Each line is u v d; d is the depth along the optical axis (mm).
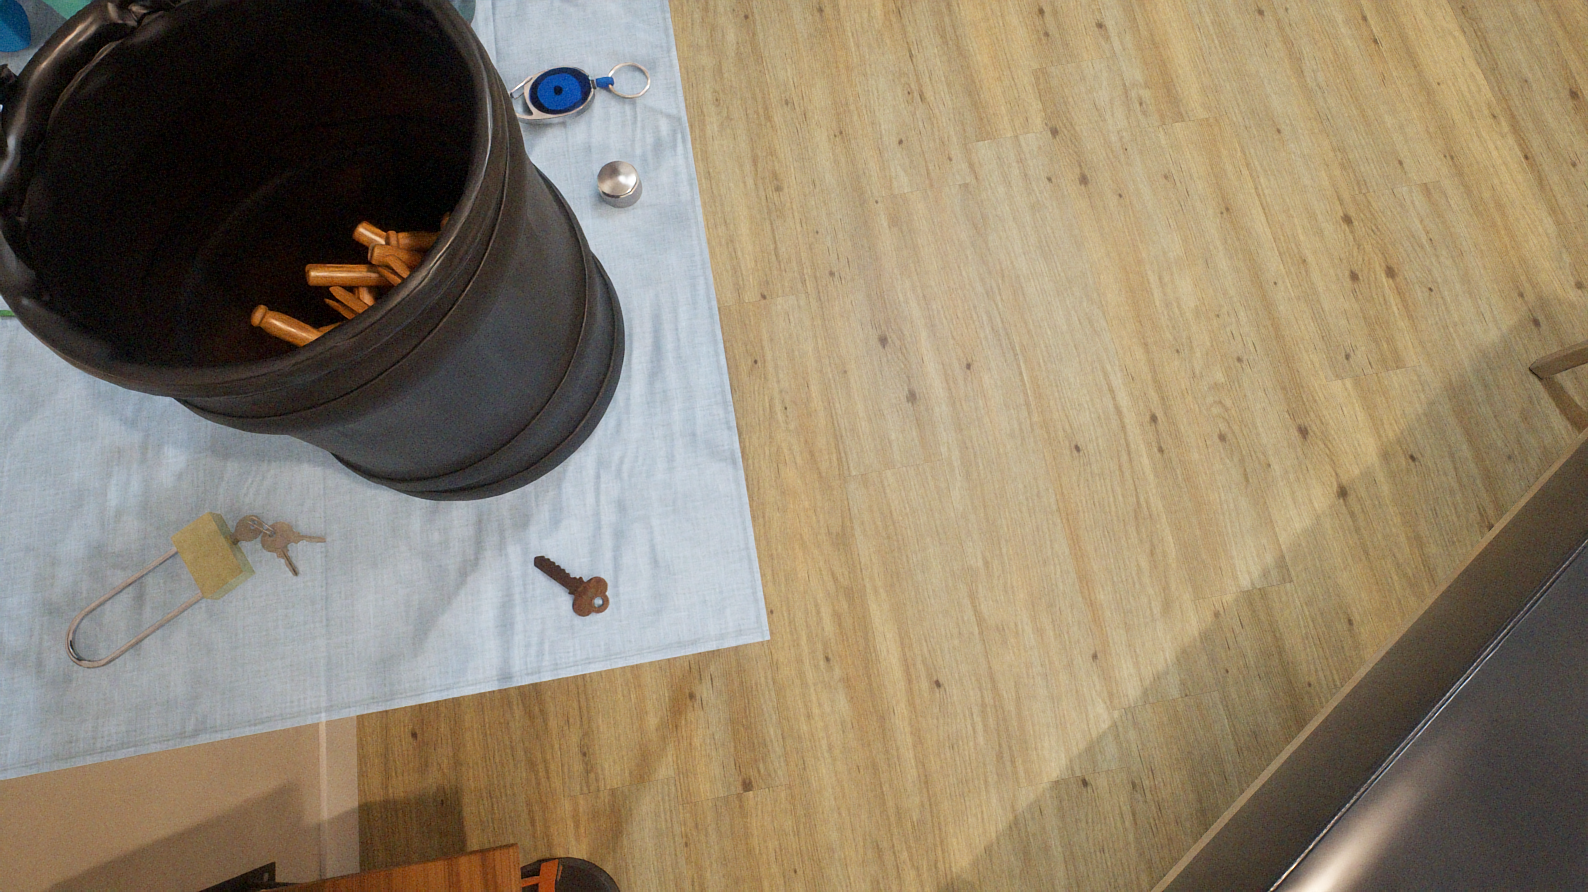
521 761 1171
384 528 523
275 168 462
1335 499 1261
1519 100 1454
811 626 1218
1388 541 1243
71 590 515
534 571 515
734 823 1145
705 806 1152
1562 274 1361
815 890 1121
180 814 853
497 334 384
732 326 1351
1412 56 1482
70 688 498
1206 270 1370
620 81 614
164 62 378
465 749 1176
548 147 599
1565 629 773
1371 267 1368
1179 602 1221
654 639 503
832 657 1205
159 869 816
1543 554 832
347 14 387
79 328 310
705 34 1512
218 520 519
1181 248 1382
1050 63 1486
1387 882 714
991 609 1222
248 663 501
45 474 535
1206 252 1379
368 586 513
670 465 533
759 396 1318
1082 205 1406
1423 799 733
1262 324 1342
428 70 416
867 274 1375
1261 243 1382
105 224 375
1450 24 1500
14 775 485
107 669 501
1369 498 1261
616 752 1173
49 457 539
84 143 363
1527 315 1341
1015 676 1195
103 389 551
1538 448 1280
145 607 511
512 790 1160
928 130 1450
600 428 540
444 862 776
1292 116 1450
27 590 515
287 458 537
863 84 1478
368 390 338
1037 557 1242
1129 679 1192
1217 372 1320
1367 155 1427
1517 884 712
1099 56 1489
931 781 1157
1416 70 1473
